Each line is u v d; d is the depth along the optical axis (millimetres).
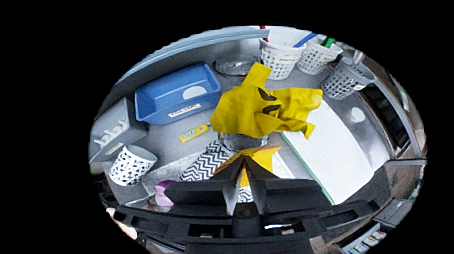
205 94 198
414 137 235
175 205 51
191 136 248
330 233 1143
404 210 893
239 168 91
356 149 291
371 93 404
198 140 261
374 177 1288
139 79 190
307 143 275
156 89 226
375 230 1019
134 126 197
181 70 204
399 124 407
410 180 1425
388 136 385
